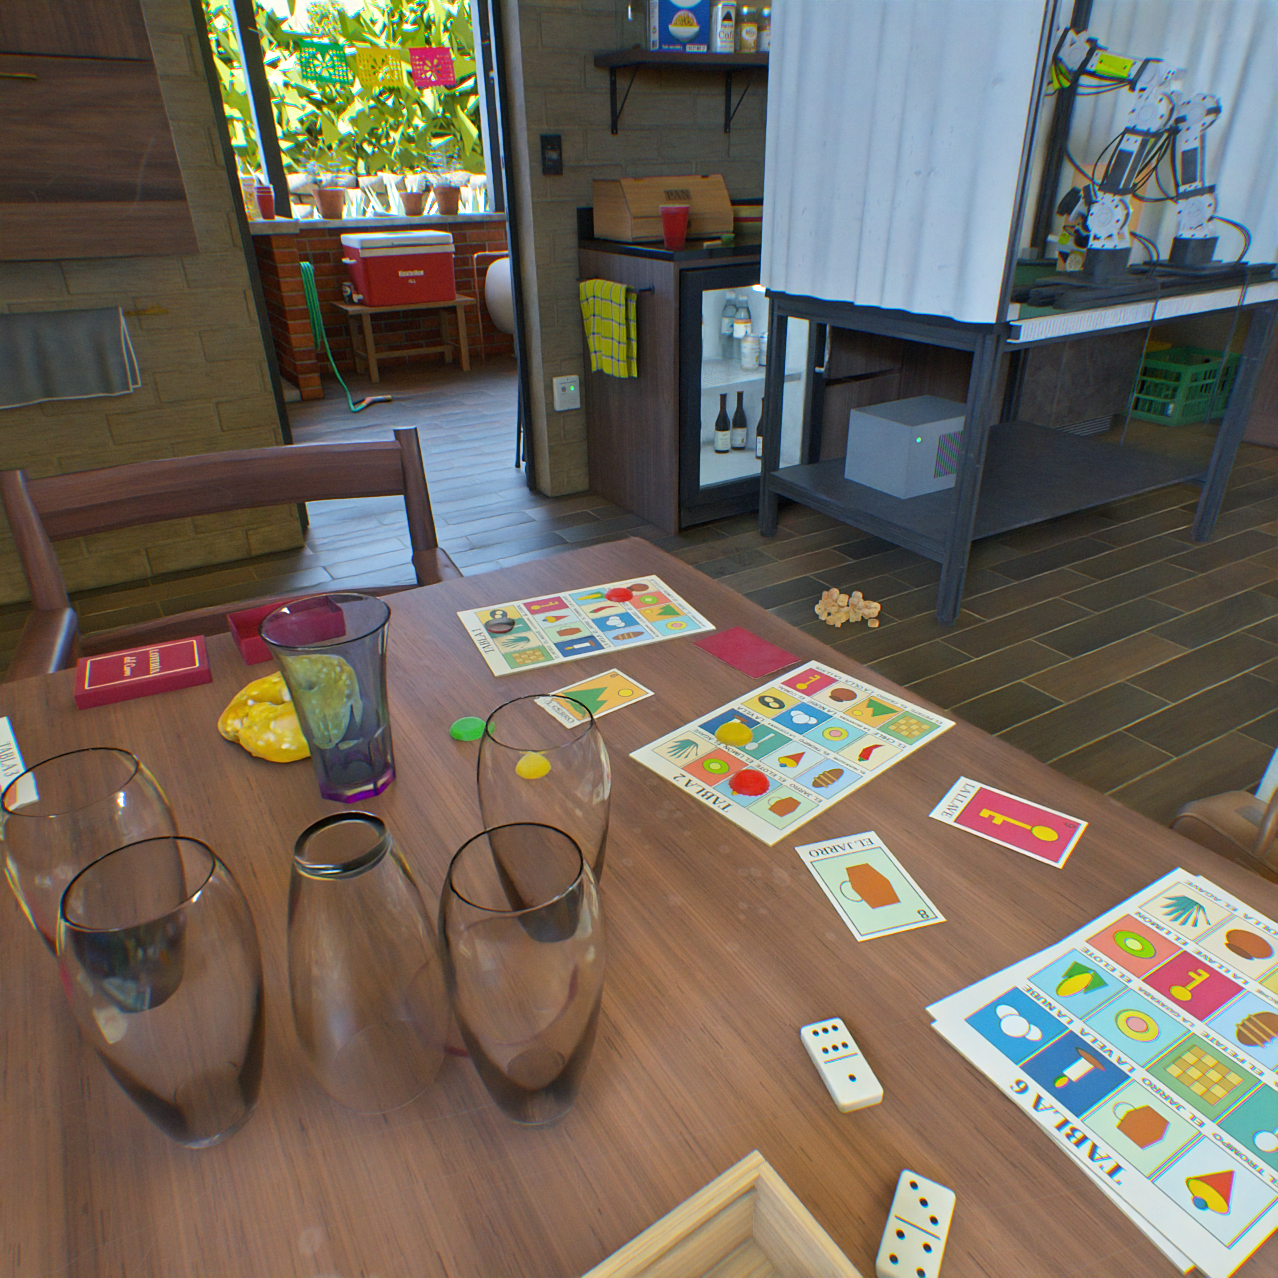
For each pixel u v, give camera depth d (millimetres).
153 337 2780
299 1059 503
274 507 3145
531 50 3024
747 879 618
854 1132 460
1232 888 607
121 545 2950
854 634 2590
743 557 3101
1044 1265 407
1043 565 2992
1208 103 2502
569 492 3720
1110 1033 505
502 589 1042
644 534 3307
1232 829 822
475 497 3700
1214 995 527
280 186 5388
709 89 3383
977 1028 508
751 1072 490
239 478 1323
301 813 690
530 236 3267
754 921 584
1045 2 1952
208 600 2867
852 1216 425
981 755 740
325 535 3349
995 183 2113
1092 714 2205
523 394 3590
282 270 4924
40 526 1215
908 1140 456
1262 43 2728
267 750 737
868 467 2972
